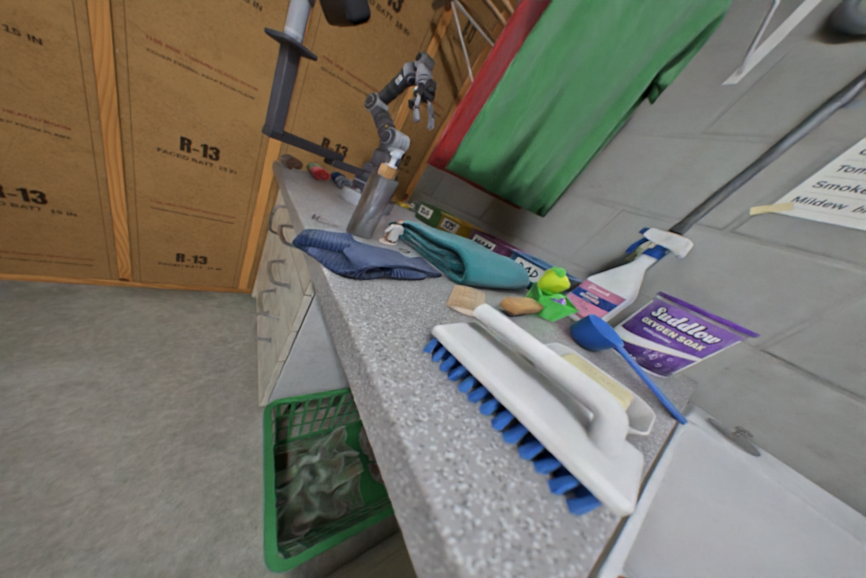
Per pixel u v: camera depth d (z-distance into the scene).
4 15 0.587
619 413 0.145
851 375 0.365
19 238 0.864
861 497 0.349
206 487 0.643
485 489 0.135
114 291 1.065
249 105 0.861
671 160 0.550
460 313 0.335
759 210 0.446
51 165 0.778
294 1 0.381
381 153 0.720
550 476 0.158
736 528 0.341
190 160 0.900
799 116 0.429
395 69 0.952
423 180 1.287
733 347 0.451
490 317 0.201
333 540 0.480
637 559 0.403
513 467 0.154
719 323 0.353
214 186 0.983
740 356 0.444
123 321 0.959
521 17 0.358
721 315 0.467
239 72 0.798
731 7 0.509
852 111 0.392
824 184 0.400
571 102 0.414
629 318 0.456
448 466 0.138
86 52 0.665
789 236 0.421
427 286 0.379
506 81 0.352
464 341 0.204
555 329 0.432
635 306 0.565
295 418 0.883
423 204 1.025
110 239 0.972
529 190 0.522
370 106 0.751
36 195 0.809
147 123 0.796
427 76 0.643
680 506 0.381
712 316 0.353
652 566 0.390
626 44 0.378
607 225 0.628
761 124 0.460
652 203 0.565
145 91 0.750
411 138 1.156
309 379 0.750
